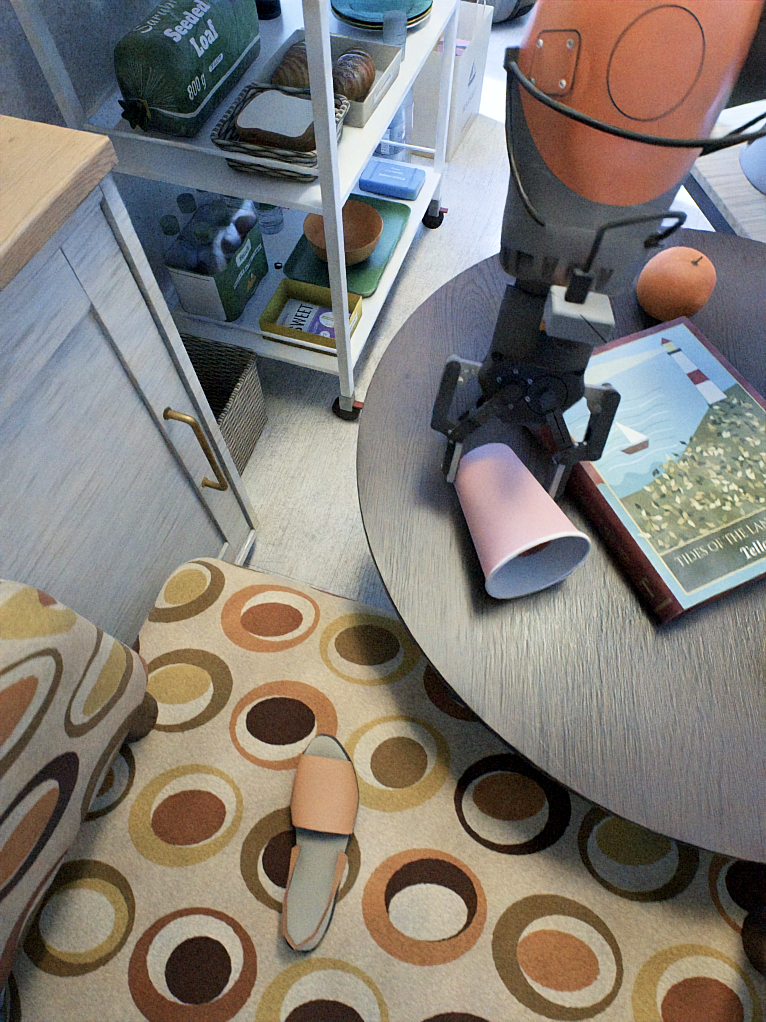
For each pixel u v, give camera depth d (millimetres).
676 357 565
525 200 361
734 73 316
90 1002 466
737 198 926
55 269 463
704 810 416
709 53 301
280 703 570
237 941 480
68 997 470
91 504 601
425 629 481
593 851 509
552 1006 458
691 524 479
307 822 484
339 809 491
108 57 938
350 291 1196
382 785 533
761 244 700
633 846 511
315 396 1293
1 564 505
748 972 473
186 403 712
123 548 681
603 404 443
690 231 712
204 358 1151
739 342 626
